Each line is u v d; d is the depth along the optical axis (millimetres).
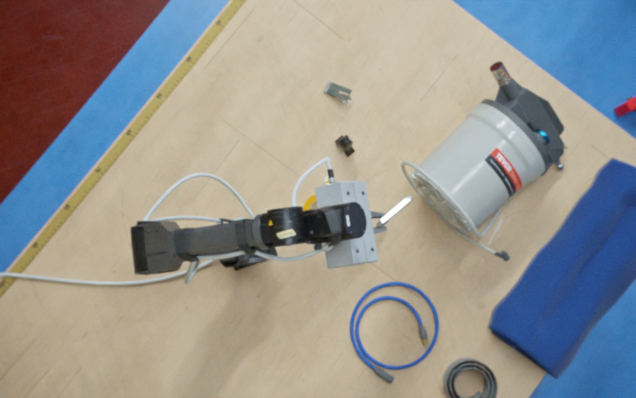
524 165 1768
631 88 2807
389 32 1956
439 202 1819
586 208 1885
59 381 1899
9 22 2822
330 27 1957
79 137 2795
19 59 2813
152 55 2815
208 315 1910
